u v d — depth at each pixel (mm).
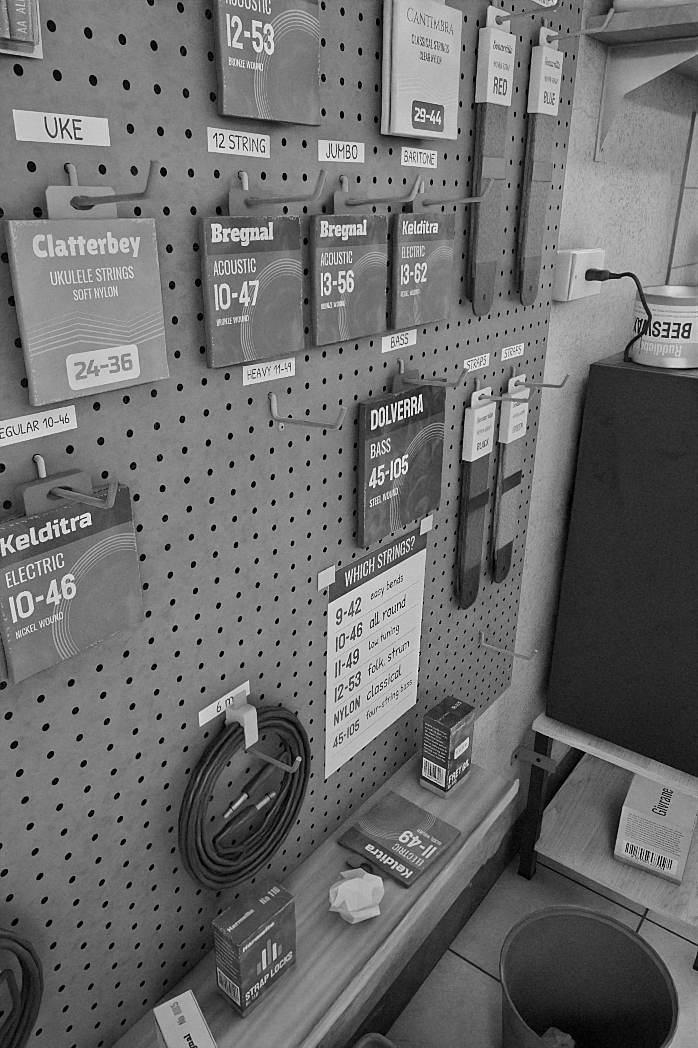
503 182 920
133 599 580
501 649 1181
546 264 1069
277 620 771
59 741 588
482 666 1237
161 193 543
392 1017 1355
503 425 1061
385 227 735
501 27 817
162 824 706
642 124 1285
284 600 773
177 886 746
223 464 657
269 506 719
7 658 509
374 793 1035
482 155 838
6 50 434
